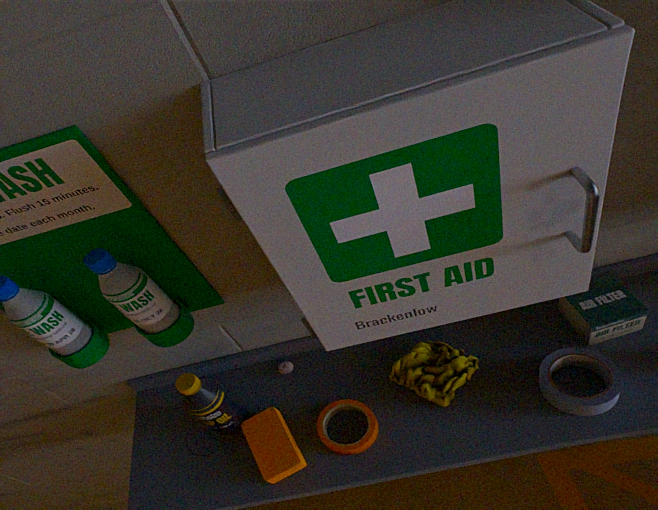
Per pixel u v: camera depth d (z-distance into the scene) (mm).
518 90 455
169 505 930
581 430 812
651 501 1415
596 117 485
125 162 672
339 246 592
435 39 504
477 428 861
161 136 646
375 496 1616
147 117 624
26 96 589
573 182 549
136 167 680
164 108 617
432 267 640
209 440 994
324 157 491
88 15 528
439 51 487
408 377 924
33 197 690
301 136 470
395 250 607
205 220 767
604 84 458
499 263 646
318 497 1665
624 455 1494
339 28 563
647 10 584
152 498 948
